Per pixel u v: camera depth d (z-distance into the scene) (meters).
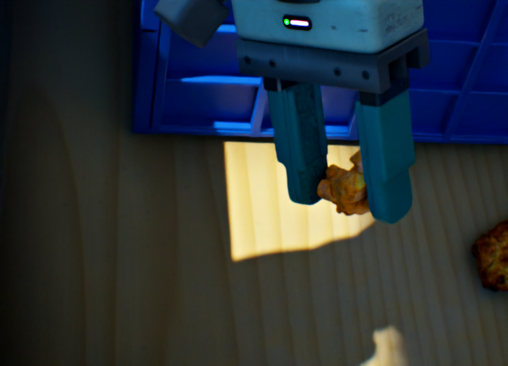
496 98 0.963
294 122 0.673
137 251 0.890
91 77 0.985
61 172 0.923
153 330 0.852
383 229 0.937
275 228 0.922
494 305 0.909
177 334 0.853
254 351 0.854
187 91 0.926
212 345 0.852
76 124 0.953
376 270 0.912
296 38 0.633
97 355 0.833
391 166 0.646
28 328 0.837
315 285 0.896
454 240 0.941
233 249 0.904
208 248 0.901
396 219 0.663
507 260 0.914
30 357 0.823
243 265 0.897
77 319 0.848
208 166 0.948
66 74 0.983
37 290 0.857
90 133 0.950
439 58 0.918
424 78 0.936
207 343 0.852
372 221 0.940
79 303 0.856
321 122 0.691
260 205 0.933
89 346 0.836
